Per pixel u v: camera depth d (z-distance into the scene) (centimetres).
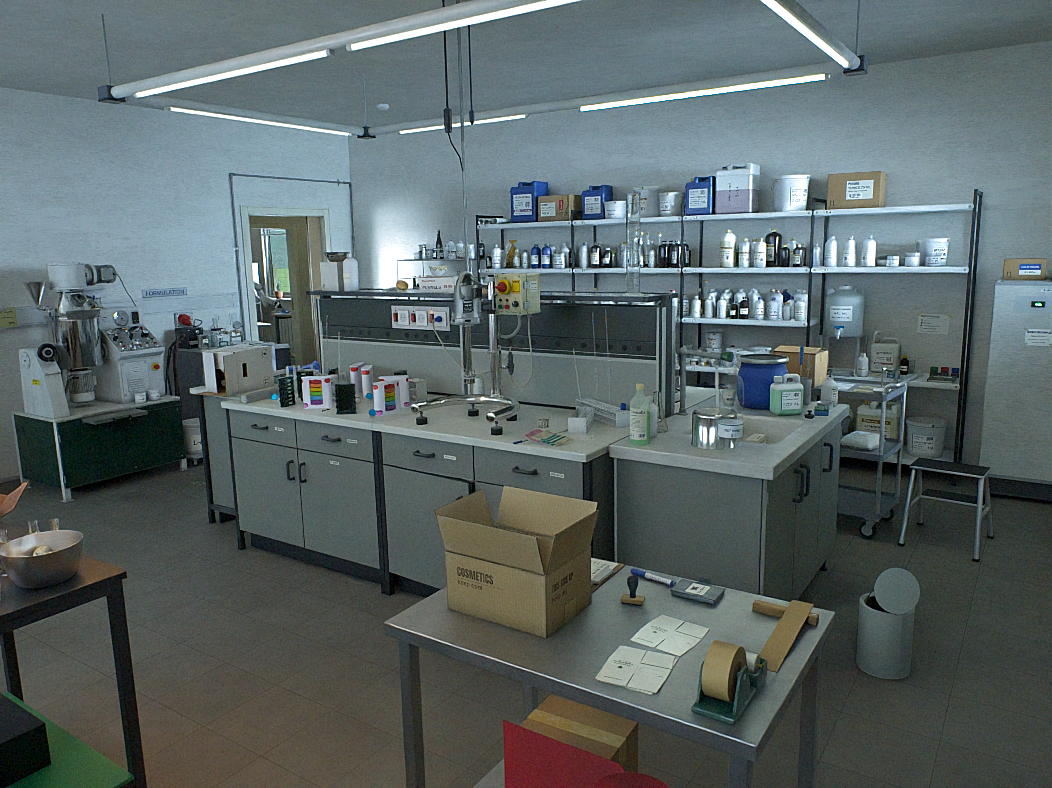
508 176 774.2
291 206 826.8
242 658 339.9
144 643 355.0
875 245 567.8
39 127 617.8
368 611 381.7
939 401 593.5
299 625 368.9
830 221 615.8
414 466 374.4
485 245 802.9
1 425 612.1
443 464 363.9
